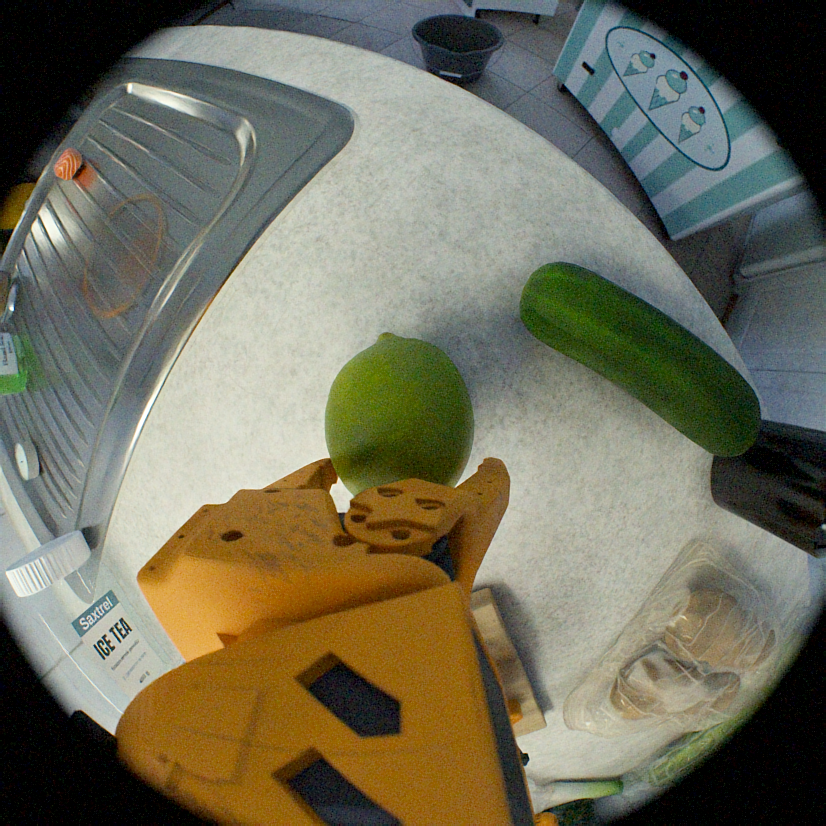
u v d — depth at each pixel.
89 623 0.125
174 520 0.175
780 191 0.338
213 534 0.051
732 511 0.137
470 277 0.155
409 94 0.142
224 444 0.167
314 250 0.155
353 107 0.144
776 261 0.639
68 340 0.172
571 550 0.169
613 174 0.944
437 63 0.788
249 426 0.166
